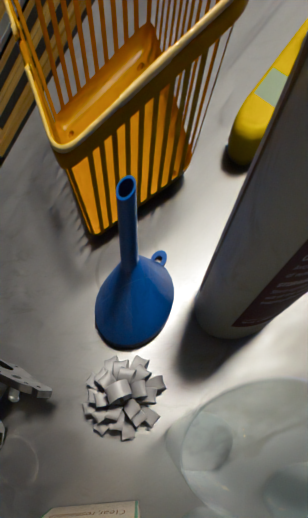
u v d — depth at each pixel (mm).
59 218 204
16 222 219
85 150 123
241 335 163
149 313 167
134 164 175
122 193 102
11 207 219
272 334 164
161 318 175
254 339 168
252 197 88
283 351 163
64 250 207
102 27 150
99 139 120
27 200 212
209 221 167
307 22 123
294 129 65
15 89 865
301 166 68
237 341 172
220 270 124
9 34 841
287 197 76
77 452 235
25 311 231
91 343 212
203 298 154
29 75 120
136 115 170
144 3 161
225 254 115
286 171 72
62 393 231
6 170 215
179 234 175
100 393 184
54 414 238
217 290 134
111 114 112
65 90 187
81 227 199
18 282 228
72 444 236
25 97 861
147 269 146
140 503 219
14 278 229
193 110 125
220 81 153
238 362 174
